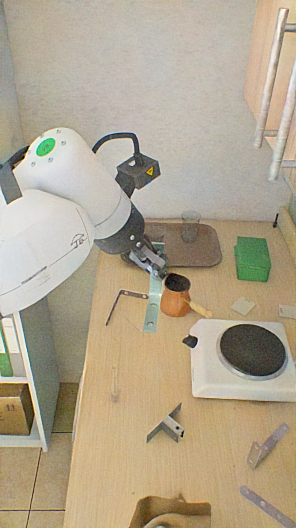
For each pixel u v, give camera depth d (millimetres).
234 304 1142
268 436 858
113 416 879
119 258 1282
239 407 907
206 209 1455
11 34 1123
